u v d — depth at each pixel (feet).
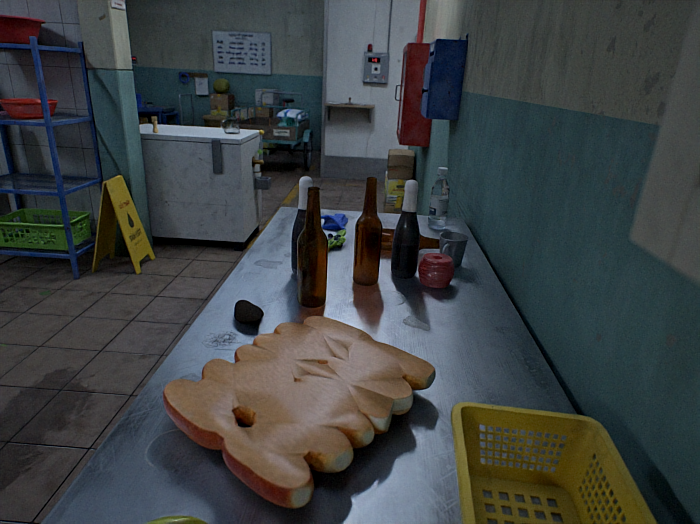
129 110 10.010
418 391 2.586
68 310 8.484
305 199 3.717
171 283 9.748
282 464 1.833
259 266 4.122
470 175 5.951
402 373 2.440
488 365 2.857
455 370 2.790
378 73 18.531
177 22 25.349
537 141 3.567
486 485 1.994
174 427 2.236
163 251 11.404
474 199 5.628
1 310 8.366
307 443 1.944
